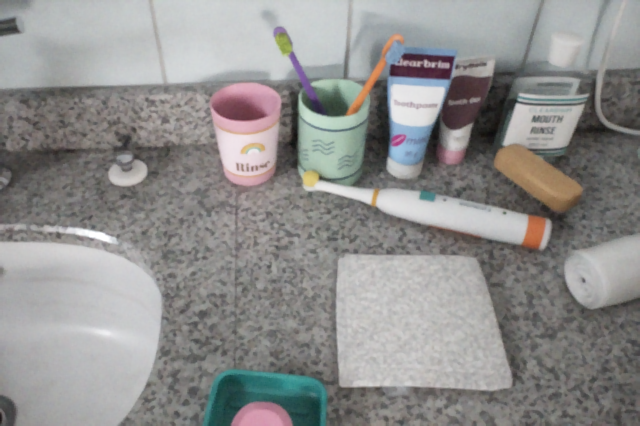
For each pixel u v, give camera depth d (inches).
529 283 21.16
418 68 22.28
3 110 24.98
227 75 25.46
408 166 24.74
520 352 19.09
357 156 23.94
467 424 17.31
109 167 25.79
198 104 25.39
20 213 23.69
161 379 18.35
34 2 22.68
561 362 18.82
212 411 16.93
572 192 22.68
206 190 24.72
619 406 17.74
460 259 21.16
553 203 22.84
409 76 22.54
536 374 18.51
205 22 23.69
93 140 26.38
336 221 23.41
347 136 22.81
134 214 23.67
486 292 20.19
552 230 23.08
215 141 26.85
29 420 23.85
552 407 17.71
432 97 22.93
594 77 26.12
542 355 19.01
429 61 22.04
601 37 25.33
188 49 24.48
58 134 26.03
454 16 24.21
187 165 25.91
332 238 22.74
